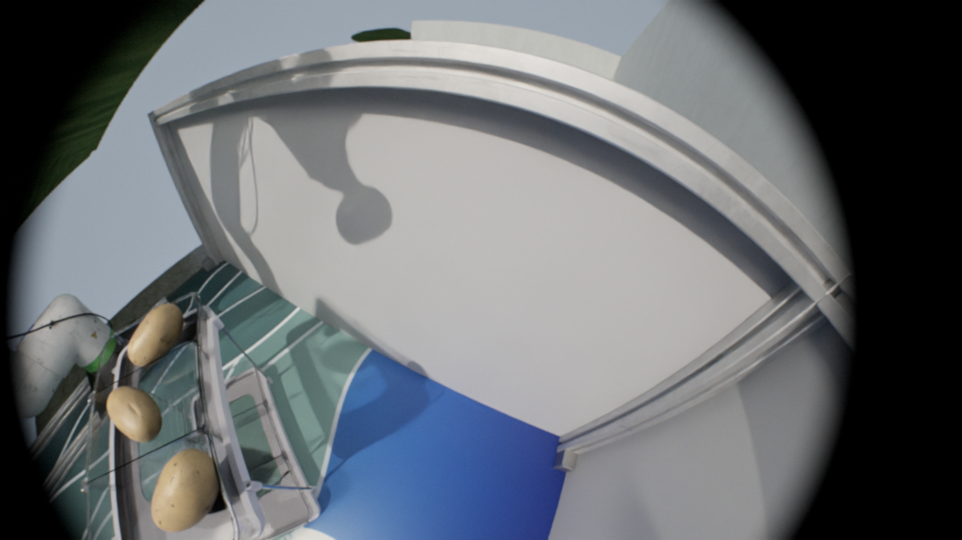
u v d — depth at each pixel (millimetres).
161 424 178
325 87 158
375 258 355
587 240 202
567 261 227
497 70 116
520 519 369
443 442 464
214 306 586
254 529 158
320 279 470
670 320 200
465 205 238
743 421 126
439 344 437
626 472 271
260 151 291
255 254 545
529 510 381
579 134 143
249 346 530
